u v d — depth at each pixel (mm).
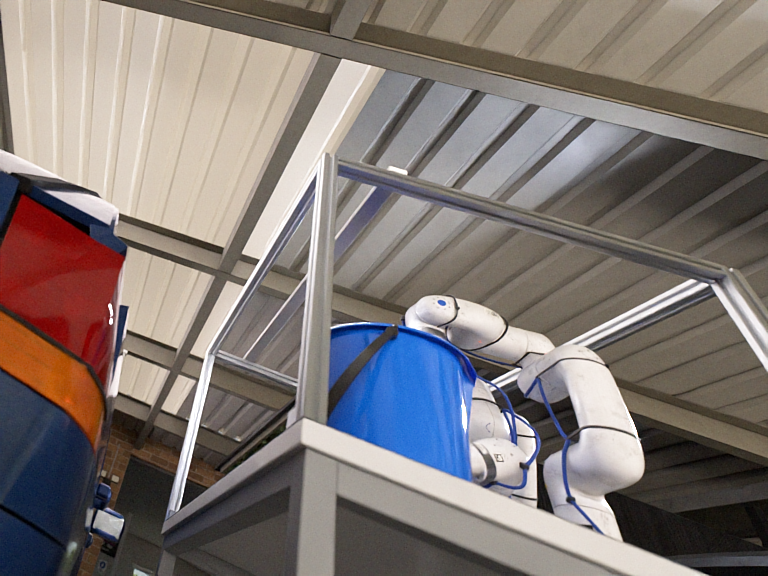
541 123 1744
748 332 744
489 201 880
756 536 2439
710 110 1529
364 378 738
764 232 1730
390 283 2586
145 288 3528
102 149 2666
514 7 1531
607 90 1593
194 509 977
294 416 600
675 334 2194
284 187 2386
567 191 1911
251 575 1197
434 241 2285
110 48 2186
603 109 1475
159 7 1765
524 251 2145
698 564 1396
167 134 2420
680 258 824
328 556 480
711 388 2315
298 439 557
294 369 3567
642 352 2324
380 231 2361
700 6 1371
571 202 1910
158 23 2014
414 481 528
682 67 1483
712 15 1395
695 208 1771
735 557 1324
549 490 854
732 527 2439
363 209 1008
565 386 920
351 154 2118
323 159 928
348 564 829
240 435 4908
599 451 781
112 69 2263
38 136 2784
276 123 2146
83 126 2617
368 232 2404
